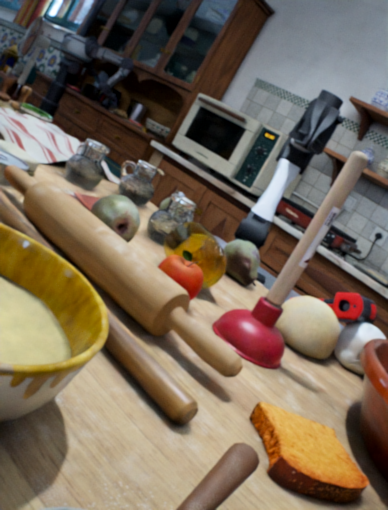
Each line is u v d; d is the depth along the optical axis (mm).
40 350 278
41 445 262
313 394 558
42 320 309
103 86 2907
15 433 258
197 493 224
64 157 959
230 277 871
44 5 4420
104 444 294
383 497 401
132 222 644
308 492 348
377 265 2501
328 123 907
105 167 1106
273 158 2388
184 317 464
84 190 895
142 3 3424
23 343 274
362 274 1914
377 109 2353
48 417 288
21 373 200
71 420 298
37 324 302
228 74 3085
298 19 2899
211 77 2990
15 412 223
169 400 354
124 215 634
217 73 3007
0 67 4124
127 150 3001
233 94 3130
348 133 2656
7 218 514
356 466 397
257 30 3032
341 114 2691
